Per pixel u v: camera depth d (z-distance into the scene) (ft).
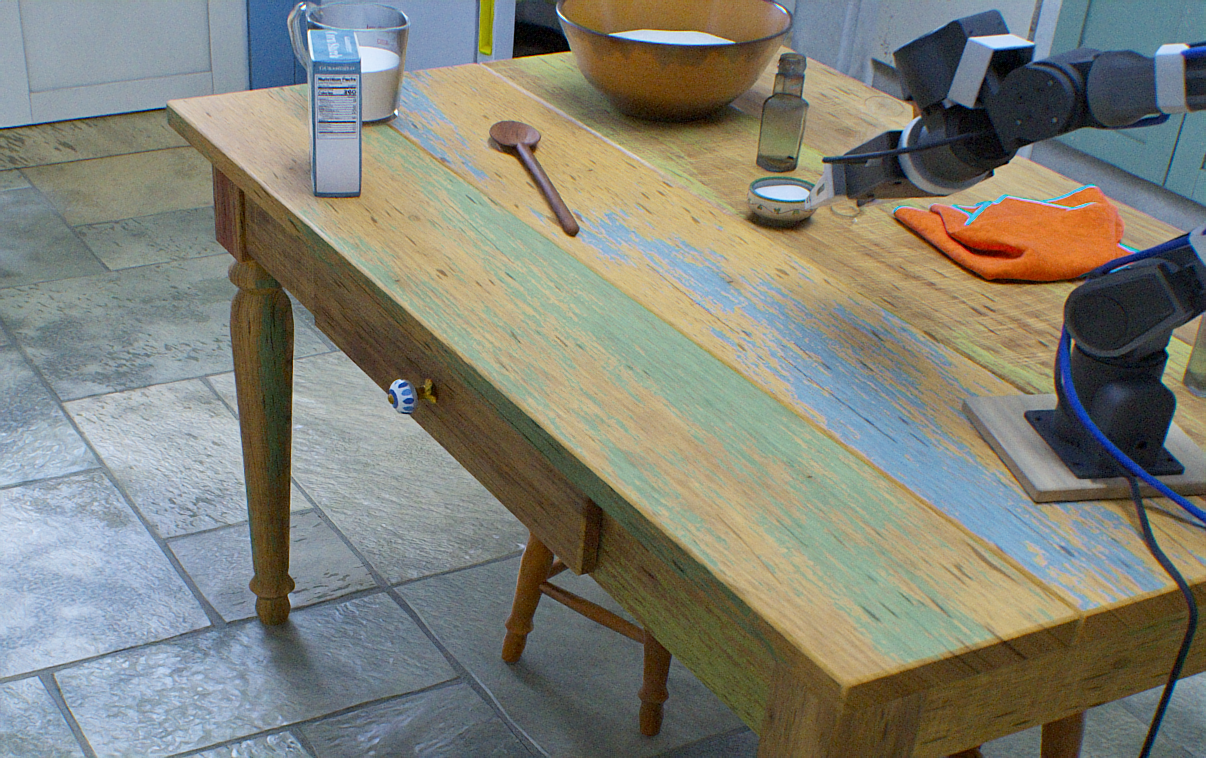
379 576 8.120
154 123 12.443
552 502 4.723
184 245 11.187
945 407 4.627
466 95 6.595
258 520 7.388
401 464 8.969
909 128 4.445
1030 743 7.226
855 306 5.135
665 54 6.034
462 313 5.015
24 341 9.998
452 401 5.117
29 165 12.215
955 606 3.851
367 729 7.174
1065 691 4.263
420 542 8.363
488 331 4.923
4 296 10.483
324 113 5.530
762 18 6.503
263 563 7.533
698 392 4.654
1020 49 4.238
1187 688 7.572
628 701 7.382
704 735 7.207
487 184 5.851
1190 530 4.147
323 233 5.465
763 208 5.555
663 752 7.116
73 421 9.253
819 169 6.054
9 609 7.805
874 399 4.653
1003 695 4.151
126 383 9.612
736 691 4.270
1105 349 4.142
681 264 5.350
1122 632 4.223
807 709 3.965
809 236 5.558
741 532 4.079
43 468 8.832
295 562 8.187
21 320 10.221
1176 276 3.990
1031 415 4.479
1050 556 4.034
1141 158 11.714
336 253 5.389
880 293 5.213
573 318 5.009
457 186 5.825
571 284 5.202
